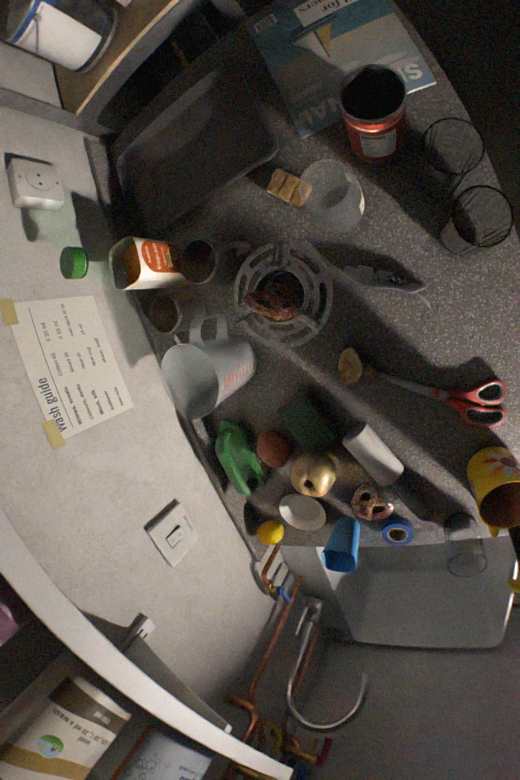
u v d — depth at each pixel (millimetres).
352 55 235
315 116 293
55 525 284
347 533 466
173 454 491
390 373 394
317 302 347
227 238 423
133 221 457
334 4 203
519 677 417
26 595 89
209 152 374
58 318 345
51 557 266
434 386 371
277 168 349
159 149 404
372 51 223
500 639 505
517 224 783
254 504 613
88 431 360
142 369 472
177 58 450
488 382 326
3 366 269
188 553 455
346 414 446
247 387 508
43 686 118
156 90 652
